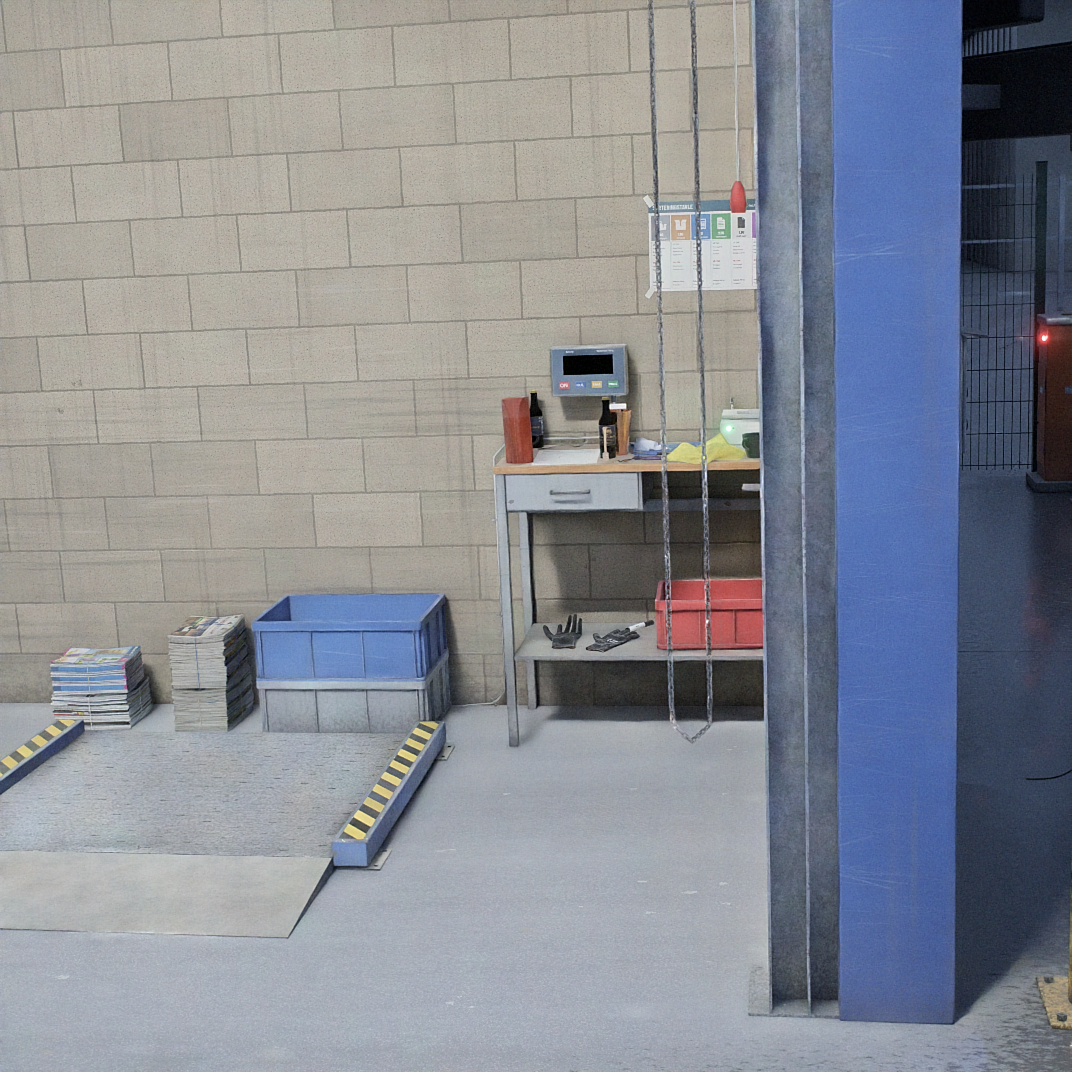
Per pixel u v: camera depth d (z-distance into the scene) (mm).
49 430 5761
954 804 3253
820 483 3242
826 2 3051
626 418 5129
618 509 5040
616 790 4813
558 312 5384
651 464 4973
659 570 5513
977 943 3715
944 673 3201
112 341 5654
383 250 5434
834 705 3333
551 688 5663
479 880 4204
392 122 5340
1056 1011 3366
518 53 5229
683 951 3747
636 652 5169
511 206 5335
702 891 4072
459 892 4135
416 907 4056
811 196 3129
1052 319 9092
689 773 4929
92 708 5613
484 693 5707
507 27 5217
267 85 5380
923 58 2968
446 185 5355
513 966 3712
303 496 5661
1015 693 5564
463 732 5424
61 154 5542
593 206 5293
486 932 3895
